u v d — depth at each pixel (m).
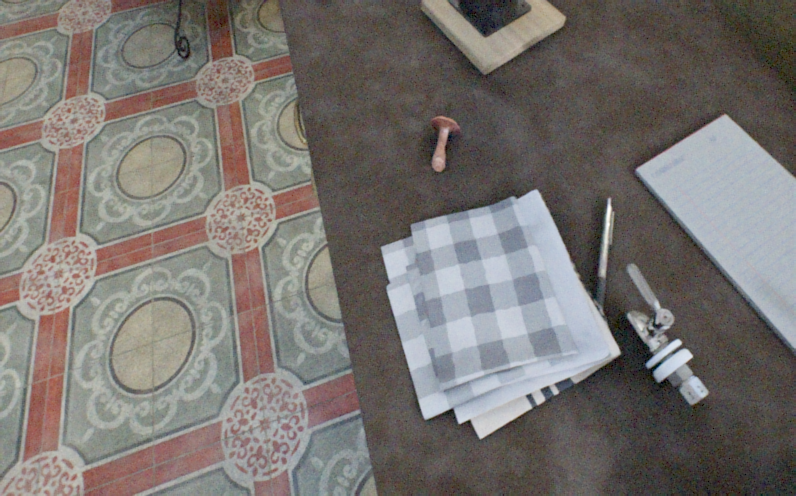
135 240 1.601
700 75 0.580
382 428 0.395
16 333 1.452
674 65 0.590
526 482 0.372
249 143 1.794
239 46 2.061
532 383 0.395
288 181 1.702
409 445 0.388
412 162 0.528
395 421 0.397
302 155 1.758
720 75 0.579
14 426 1.320
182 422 1.313
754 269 0.448
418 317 0.435
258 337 1.425
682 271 0.455
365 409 0.402
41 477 1.255
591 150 0.529
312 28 0.643
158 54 2.051
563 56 0.603
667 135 0.537
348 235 0.485
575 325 0.414
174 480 1.243
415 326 0.432
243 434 1.294
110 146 1.806
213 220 1.631
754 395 0.399
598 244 0.472
